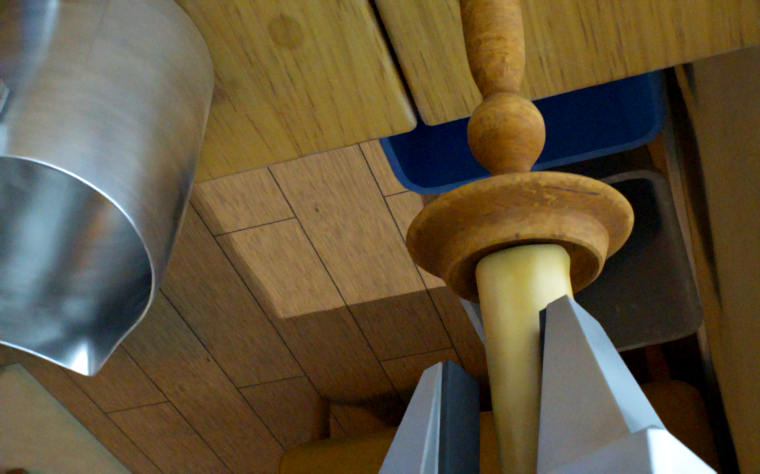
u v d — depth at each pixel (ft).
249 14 1.116
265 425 7.289
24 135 0.883
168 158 0.981
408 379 6.835
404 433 0.535
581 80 1.176
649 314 4.300
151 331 6.484
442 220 0.559
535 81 1.179
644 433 0.391
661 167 5.356
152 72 1.005
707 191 3.596
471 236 0.550
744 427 4.417
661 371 6.219
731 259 3.222
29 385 6.936
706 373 6.266
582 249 0.574
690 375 6.750
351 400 7.033
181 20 1.090
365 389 6.931
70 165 0.882
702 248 4.622
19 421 7.275
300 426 7.291
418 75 1.175
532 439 0.505
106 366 6.777
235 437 7.416
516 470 0.505
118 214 1.178
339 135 1.245
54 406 7.123
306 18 1.119
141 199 0.926
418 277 6.049
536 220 0.540
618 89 3.394
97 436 7.435
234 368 6.772
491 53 0.638
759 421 3.521
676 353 6.571
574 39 1.134
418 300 6.210
